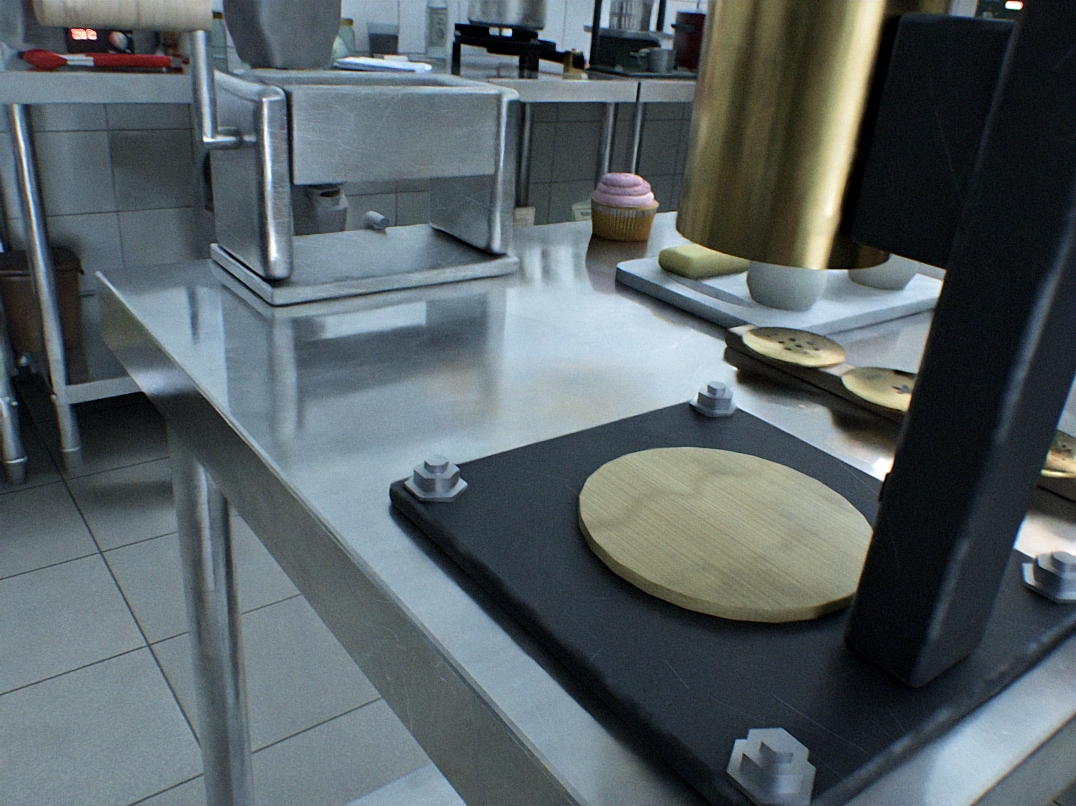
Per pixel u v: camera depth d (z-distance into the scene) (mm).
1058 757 306
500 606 324
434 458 372
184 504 671
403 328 570
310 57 1601
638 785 255
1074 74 213
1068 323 242
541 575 326
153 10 504
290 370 497
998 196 233
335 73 648
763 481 392
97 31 1724
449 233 733
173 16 512
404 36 2567
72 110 2136
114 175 2246
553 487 384
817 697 280
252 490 430
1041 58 218
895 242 261
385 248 689
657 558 331
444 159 631
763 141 270
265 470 408
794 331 581
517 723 273
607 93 2317
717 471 396
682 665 288
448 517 356
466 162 643
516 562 332
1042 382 247
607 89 2312
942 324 252
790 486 389
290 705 1345
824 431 482
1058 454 444
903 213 257
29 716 1285
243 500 445
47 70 1578
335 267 635
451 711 301
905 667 284
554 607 310
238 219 603
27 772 1198
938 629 274
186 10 514
